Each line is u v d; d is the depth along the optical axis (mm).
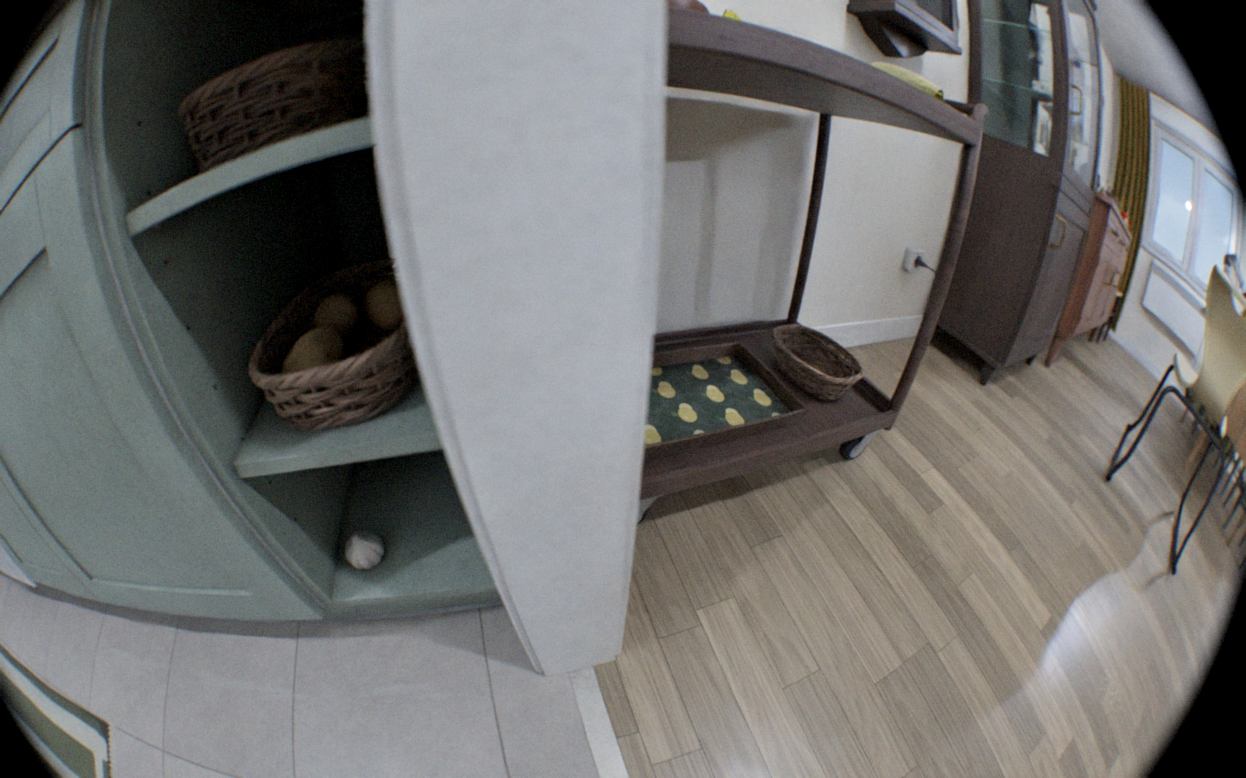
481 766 376
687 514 730
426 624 546
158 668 330
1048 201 624
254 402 351
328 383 304
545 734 422
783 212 899
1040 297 812
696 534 694
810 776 338
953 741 305
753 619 555
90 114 73
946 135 420
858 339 1217
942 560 582
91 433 186
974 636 439
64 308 122
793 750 377
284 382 286
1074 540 510
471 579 470
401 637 523
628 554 348
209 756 252
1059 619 382
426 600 539
